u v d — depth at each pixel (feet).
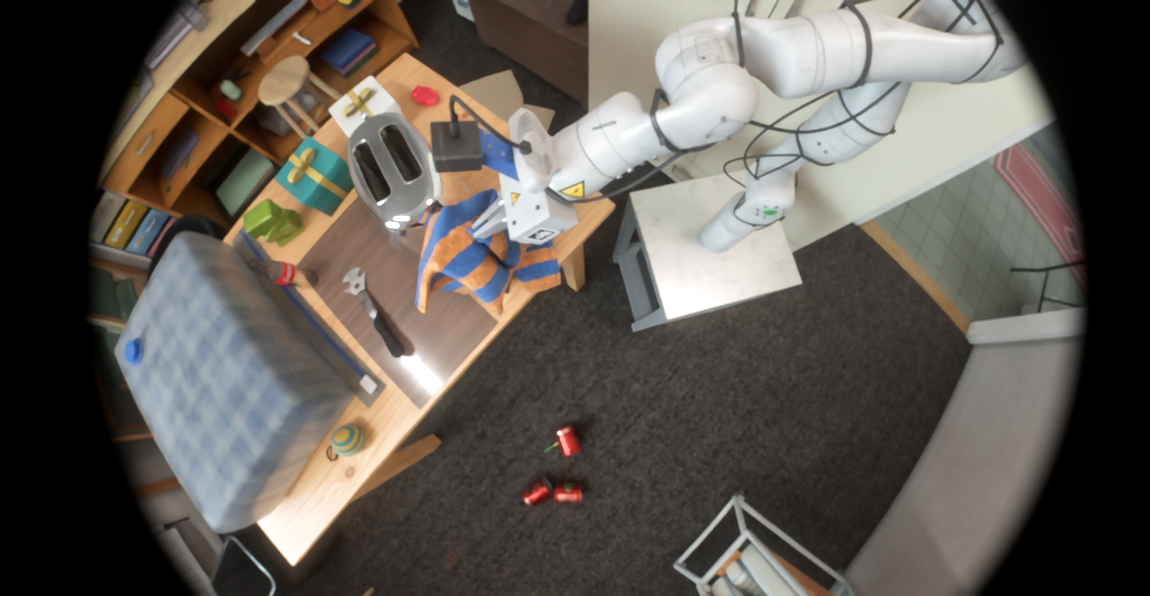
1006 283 5.204
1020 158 5.814
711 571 3.531
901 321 5.086
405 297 2.335
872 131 1.179
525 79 5.976
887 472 4.606
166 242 3.971
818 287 5.207
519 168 0.984
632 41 3.492
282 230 2.258
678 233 2.939
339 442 1.948
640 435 4.807
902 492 4.475
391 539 4.483
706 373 4.969
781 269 2.876
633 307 4.479
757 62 0.851
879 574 3.740
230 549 3.021
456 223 1.534
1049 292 5.157
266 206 2.080
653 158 1.012
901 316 5.103
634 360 5.013
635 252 4.578
